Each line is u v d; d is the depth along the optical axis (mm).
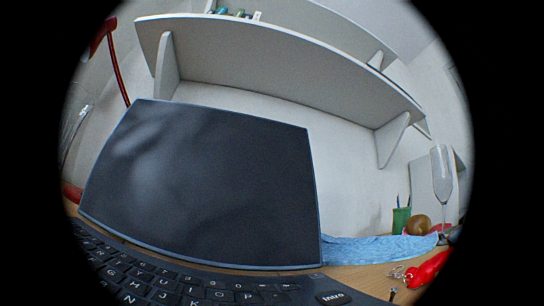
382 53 593
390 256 182
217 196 174
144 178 157
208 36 333
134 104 211
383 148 587
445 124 841
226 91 525
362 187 552
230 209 170
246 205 178
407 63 1266
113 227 110
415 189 603
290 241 166
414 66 1173
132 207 133
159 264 104
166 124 208
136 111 204
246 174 200
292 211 188
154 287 65
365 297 75
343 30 570
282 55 386
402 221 392
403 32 927
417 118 482
